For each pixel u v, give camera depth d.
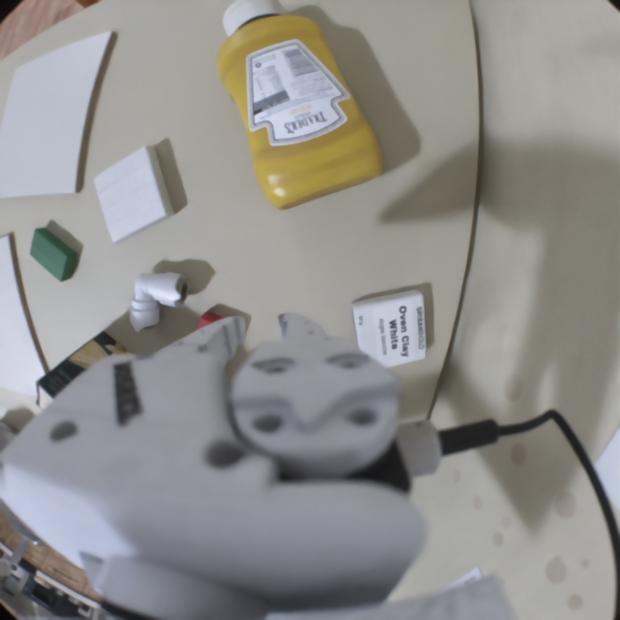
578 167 0.092
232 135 0.158
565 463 0.096
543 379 0.127
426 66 0.141
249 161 0.166
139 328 0.179
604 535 0.053
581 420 0.093
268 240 0.186
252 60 0.107
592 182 0.085
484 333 0.194
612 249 0.079
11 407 0.240
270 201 0.141
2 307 0.180
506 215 0.163
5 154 0.125
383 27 0.129
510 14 0.091
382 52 0.138
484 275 0.195
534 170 0.127
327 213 0.181
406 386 0.235
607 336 0.084
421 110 0.155
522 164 0.138
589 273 0.096
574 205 0.101
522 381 0.145
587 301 0.098
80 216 0.167
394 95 0.151
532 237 0.139
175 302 0.178
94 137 0.145
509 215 0.160
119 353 0.199
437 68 0.141
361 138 0.122
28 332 0.192
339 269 0.195
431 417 0.270
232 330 0.101
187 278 0.192
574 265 0.106
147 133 0.151
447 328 0.216
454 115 0.156
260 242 0.186
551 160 0.111
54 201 0.159
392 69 0.143
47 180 0.145
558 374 0.115
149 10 0.106
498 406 0.167
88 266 0.182
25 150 0.130
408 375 0.231
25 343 0.196
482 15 0.119
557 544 0.078
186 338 0.082
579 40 0.053
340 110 0.119
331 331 0.212
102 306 0.195
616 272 0.078
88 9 0.088
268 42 0.102
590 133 0.076
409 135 0.162
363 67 0.143
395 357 0.207
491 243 0.184
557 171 0.108
